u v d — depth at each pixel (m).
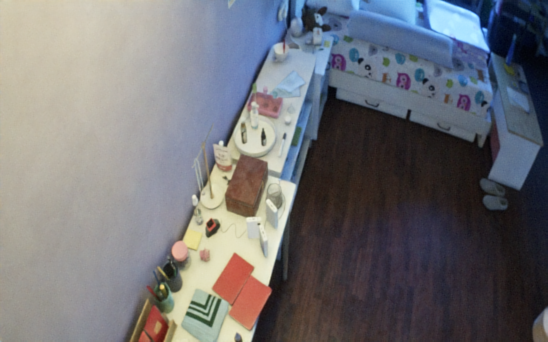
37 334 0.785
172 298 1.465
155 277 1.409
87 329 1.031
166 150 1.418
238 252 1.636
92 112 0.937
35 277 0.774
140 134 1.213
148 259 1.404
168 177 1.473
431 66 2.827
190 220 1.766
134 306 1.334
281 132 2.069
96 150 0.985
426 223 2.558
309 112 2.644
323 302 2.271
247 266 1.577
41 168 0.764
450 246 2.434
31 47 0.659
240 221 1.727
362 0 3.440
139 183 1.258
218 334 1.421
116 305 1.201
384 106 3.170
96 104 0.949
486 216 2.553
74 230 0.929
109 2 0.907
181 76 1.428
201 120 1.697
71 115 0.850
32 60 0.671
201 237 1.682
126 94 1.088
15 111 0.646
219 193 1.810
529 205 2.575
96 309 1.077
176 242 1.646
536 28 3.810
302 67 2.397
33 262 0.763
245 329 1.435
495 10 2.975
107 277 1.127
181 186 1.608
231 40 1.870
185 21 1.366
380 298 2.260
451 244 2.442
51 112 0.771
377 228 2.559
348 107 3.264
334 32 3.091
